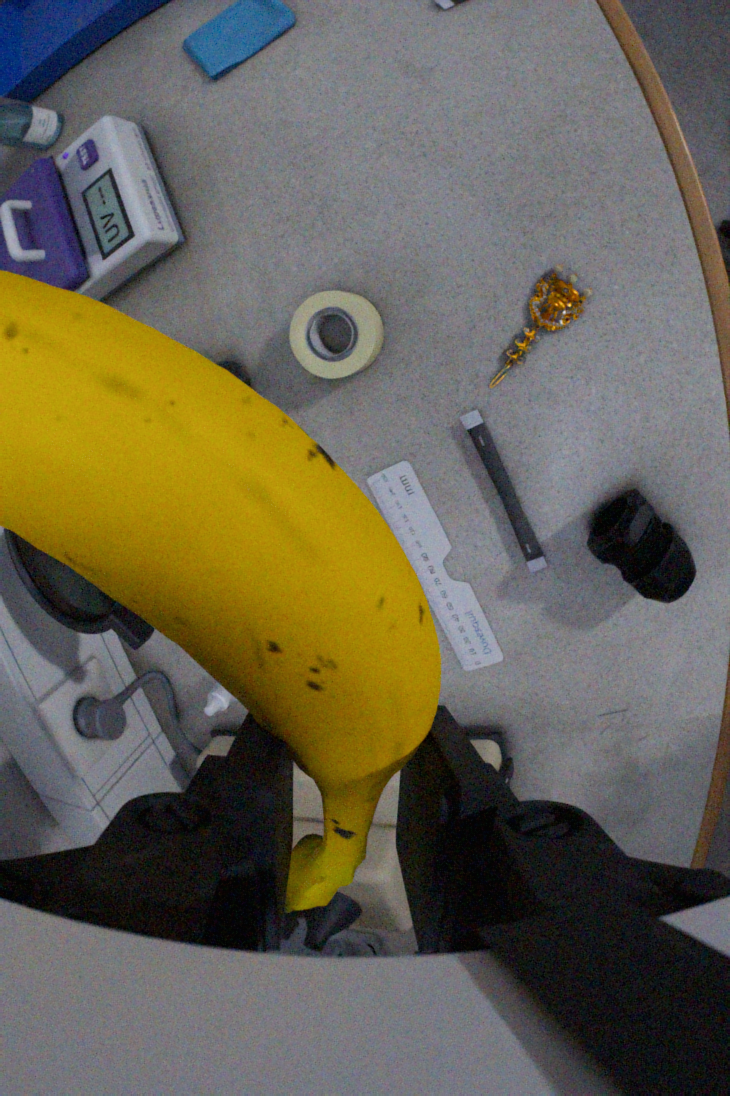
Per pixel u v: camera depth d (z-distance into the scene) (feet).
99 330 0.191
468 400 1.087
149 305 1.207
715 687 1.141
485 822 0.204
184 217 1.093
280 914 0.222
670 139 0.733
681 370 0.925
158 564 0.201
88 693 1.463
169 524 0.195
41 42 0.915
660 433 0.987
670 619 1.121
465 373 1.068
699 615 1.094
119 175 0.921
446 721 0.291
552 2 0.654
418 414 1.130
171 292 1.178
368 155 0.935
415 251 0.997
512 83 0.783
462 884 0.185
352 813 0.290
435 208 0.949
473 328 1.027
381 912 1.243
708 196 2.746
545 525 1.137
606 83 0.720
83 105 1.015
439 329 1.048
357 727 0.241
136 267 1.094
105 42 0.913
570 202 0.865
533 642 1.247
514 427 1.080
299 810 1.447
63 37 0.900
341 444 1.205
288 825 0.284
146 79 0.952
